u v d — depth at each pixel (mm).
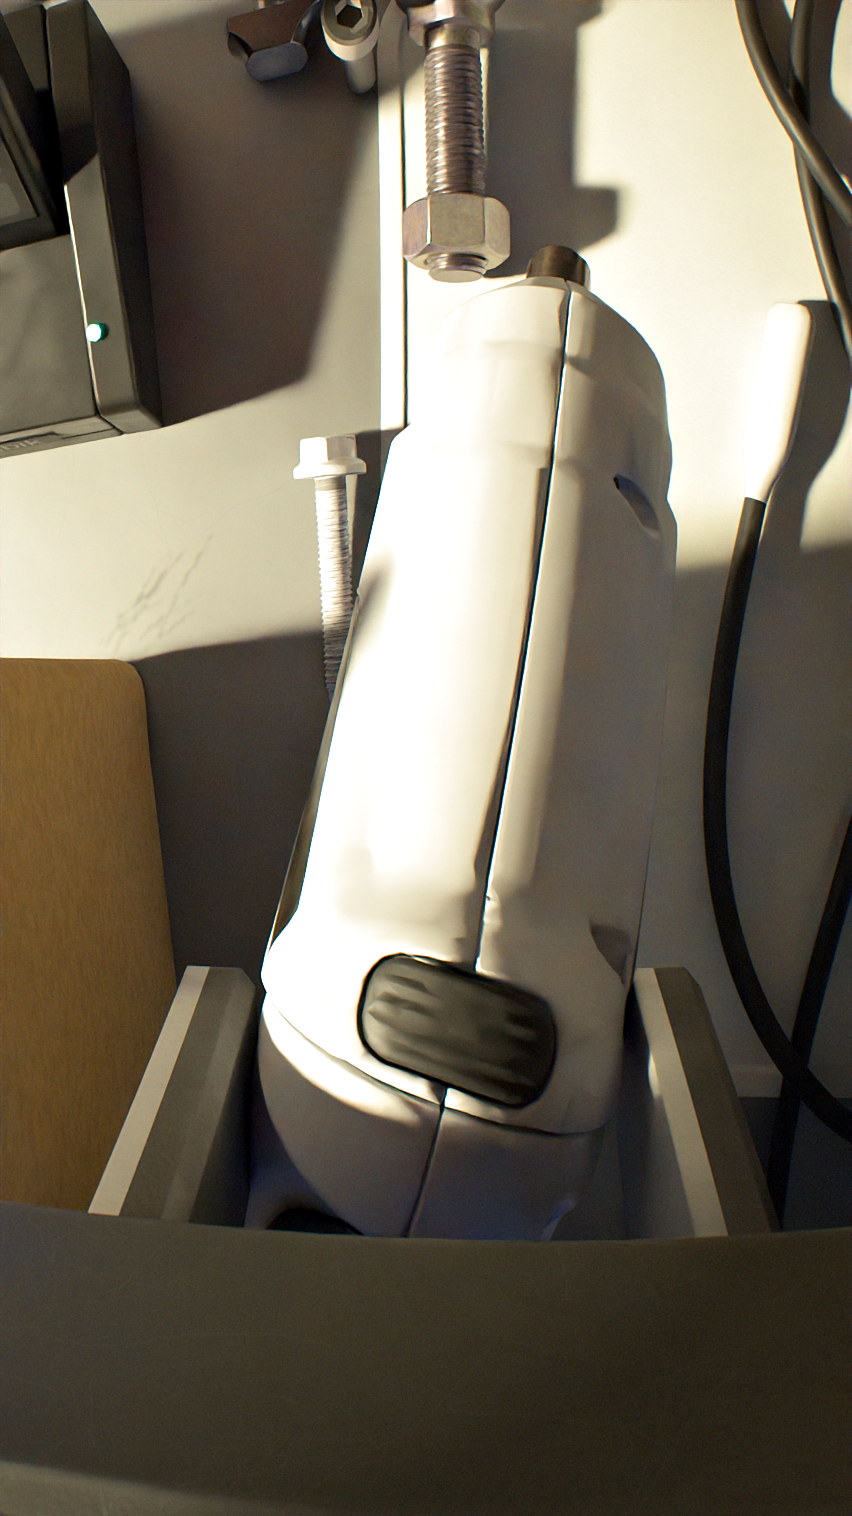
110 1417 74
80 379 284
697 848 250
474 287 277
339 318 290
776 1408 61
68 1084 208
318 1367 74
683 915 250
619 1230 250
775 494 248
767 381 243
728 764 248
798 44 245
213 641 296
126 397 281
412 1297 78
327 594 279
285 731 288
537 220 272
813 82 248
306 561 289
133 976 254
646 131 263
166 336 305
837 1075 232
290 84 298
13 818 204
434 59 265
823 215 242
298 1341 77
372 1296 79
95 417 285
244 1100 140
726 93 256
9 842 200
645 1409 64
